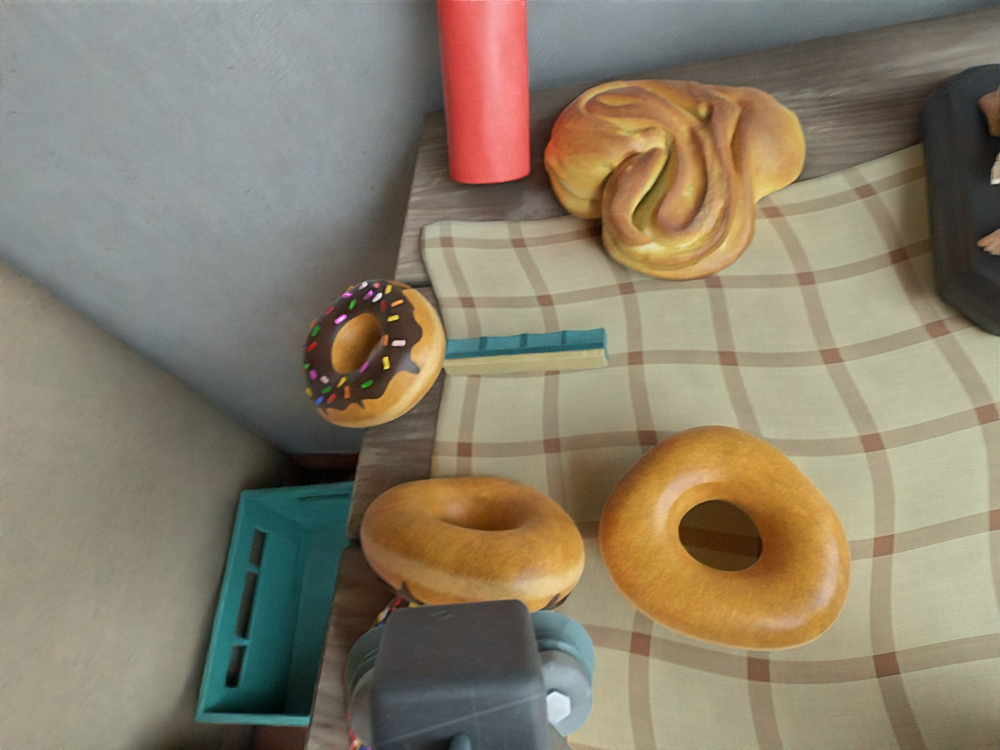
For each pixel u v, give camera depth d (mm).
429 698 115
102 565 929
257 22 496
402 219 681
